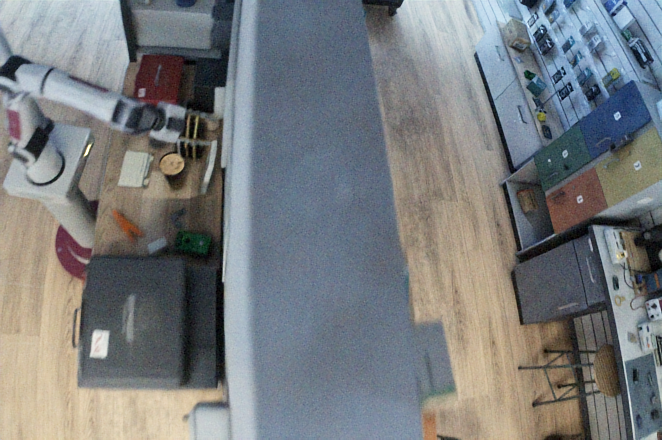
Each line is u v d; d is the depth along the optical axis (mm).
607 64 2443
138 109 902
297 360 231
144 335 952
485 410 2364
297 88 303
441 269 2645
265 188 265
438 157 2994
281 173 272
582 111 2709
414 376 246
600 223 2327
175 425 1871
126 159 1408
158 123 975
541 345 2657
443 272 2641
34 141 1120
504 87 3159
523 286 2586
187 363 1002
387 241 276
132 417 1822
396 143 2926
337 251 263
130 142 1440
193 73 1631
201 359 1119
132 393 1866
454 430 2263
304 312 243
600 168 2110
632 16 2069
